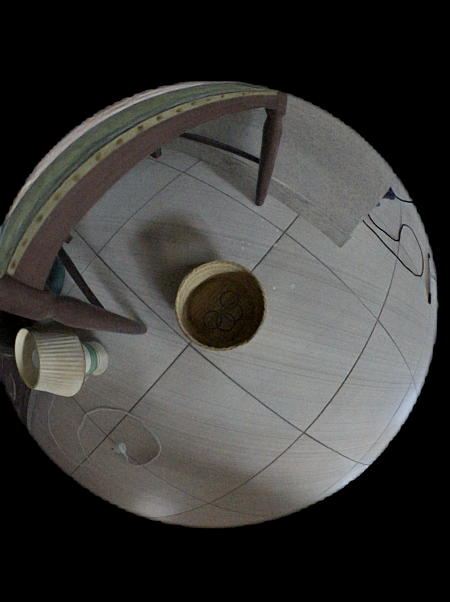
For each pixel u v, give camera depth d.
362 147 0.196
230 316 0.524
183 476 0.448
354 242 0.552
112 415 0.494
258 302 0.487
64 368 0.304
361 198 0.343
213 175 0.621
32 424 0.476
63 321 0.222
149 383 0.509
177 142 0.605
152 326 0.536
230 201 0.595
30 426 0.471
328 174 0.366
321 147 0.303
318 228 0.558
